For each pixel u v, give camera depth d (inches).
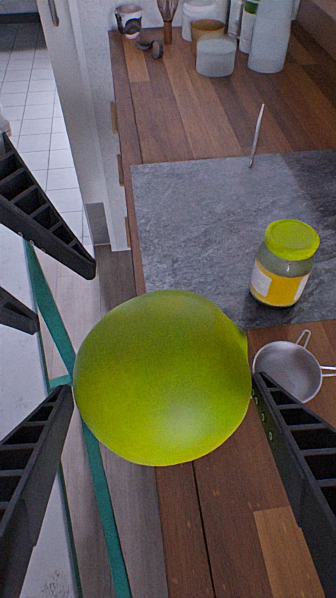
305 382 17.14
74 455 49.63
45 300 34.40
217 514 14.25
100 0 41.93
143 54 39.89
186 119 31.78
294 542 13.71
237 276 21.21
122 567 35.70
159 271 21.45
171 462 5.43
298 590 12.88
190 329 5.19
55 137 96.24
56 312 36.13
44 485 4.56
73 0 41.62
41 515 4.40
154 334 5.13
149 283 20.92
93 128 53.03
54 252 7.03
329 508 3.56
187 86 35.42
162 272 21.40
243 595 12.80
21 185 7.55
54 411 5.36
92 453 41.92
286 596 12.78
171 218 24.15
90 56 46.05
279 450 4.77
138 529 44.58
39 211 7.01
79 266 6.85
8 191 7.33
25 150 92.72
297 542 13.71
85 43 44.92
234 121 31.56
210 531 13.92
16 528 3.80
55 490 16.54
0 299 6.25
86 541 43.88
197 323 5.30
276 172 27.09
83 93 50.73
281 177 26.73
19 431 5.04
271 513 14.26
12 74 118.31
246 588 12.91
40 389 19.38
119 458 49.39
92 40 44.78
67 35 45.39
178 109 32.80
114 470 48.51
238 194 25.60
